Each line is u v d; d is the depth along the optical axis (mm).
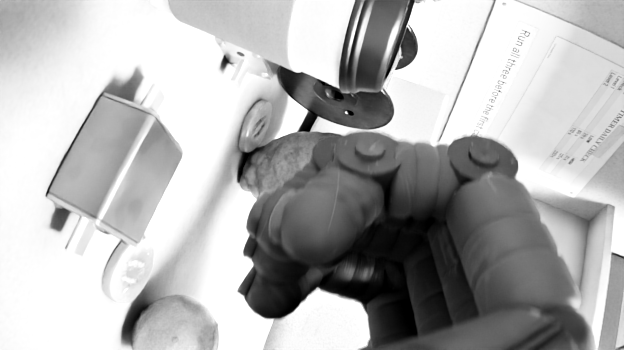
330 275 104
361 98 387
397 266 108
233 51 284
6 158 149
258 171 393
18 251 170
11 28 130
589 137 712
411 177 70
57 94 165
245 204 463
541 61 645
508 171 68
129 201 191
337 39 160
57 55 157
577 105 674
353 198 66
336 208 64
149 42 213
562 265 56
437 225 83
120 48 193
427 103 579
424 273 93
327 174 69
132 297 274
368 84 175
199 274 404
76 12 157
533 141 780
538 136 765
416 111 572
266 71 298
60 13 149
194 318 293
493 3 611
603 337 819
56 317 210
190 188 323
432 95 586
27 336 189
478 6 626
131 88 213
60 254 200
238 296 571
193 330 287
